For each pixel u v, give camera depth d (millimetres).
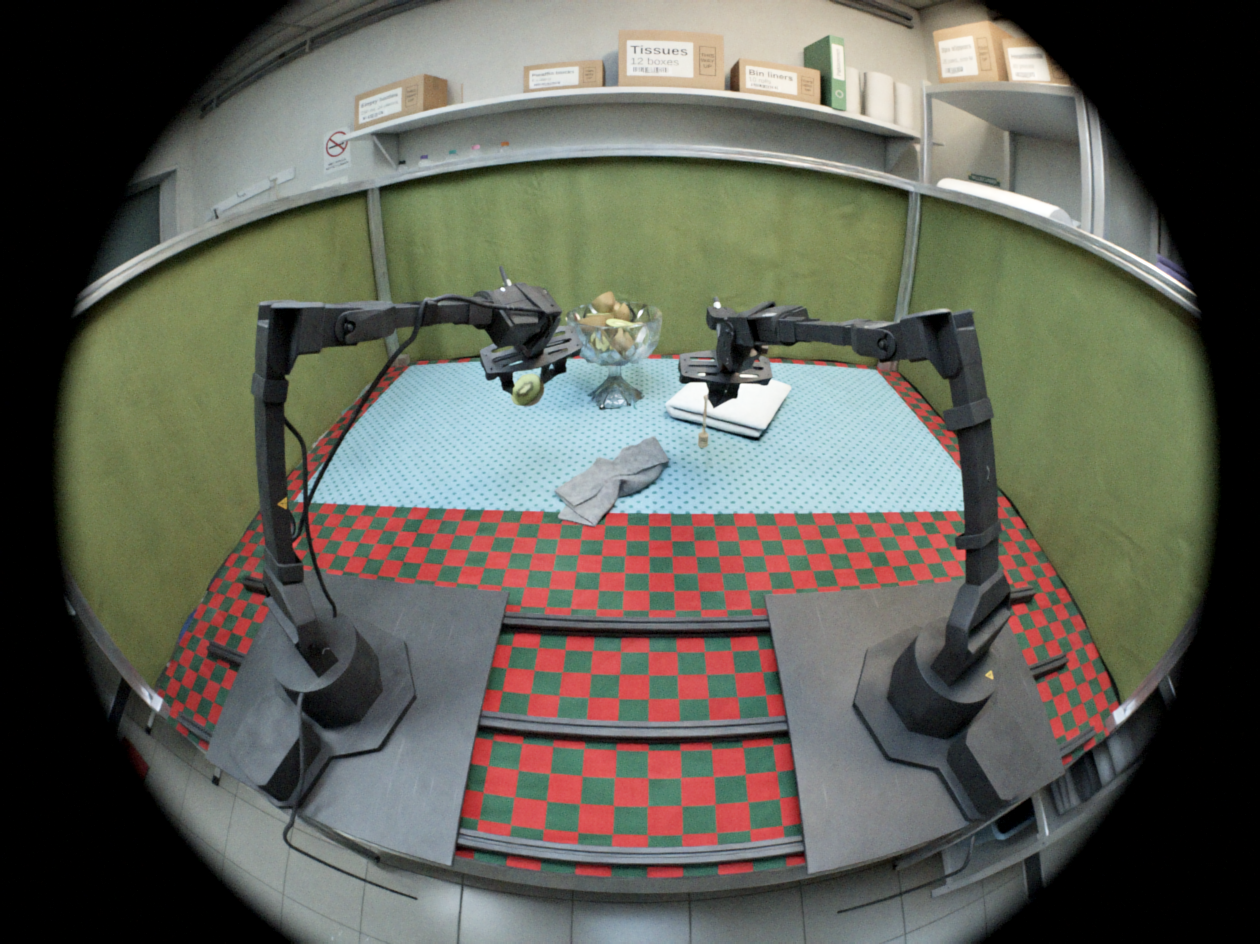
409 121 1236
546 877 789
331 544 730
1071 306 575
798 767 425
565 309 1324
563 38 1270
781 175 1085
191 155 1179
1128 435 455
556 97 1252
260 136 1291
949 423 378
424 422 1071
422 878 875
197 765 902
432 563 709
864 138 1473
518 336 552
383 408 1138
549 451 965
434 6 1091
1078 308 556
